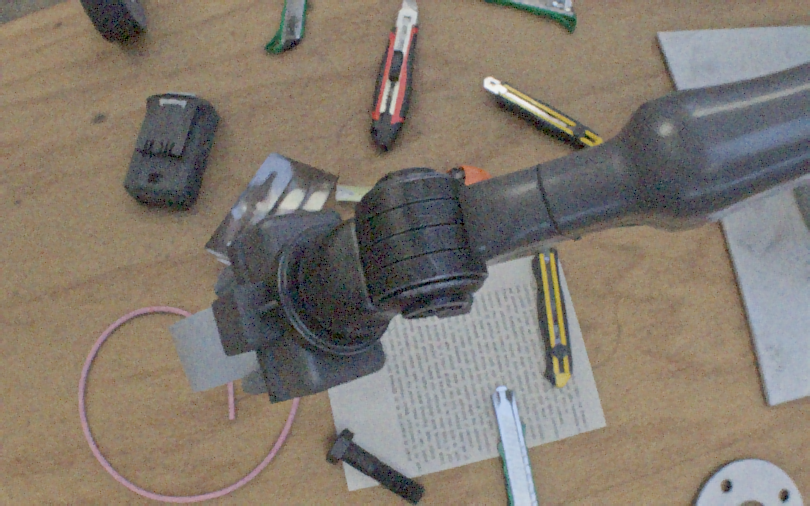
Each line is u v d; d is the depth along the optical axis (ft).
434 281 0.704
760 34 2.043
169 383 1.770
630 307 1.786
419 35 2.110
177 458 1.701
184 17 2.186
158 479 1.683
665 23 2.102
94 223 1.941
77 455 1.709
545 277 1.766
